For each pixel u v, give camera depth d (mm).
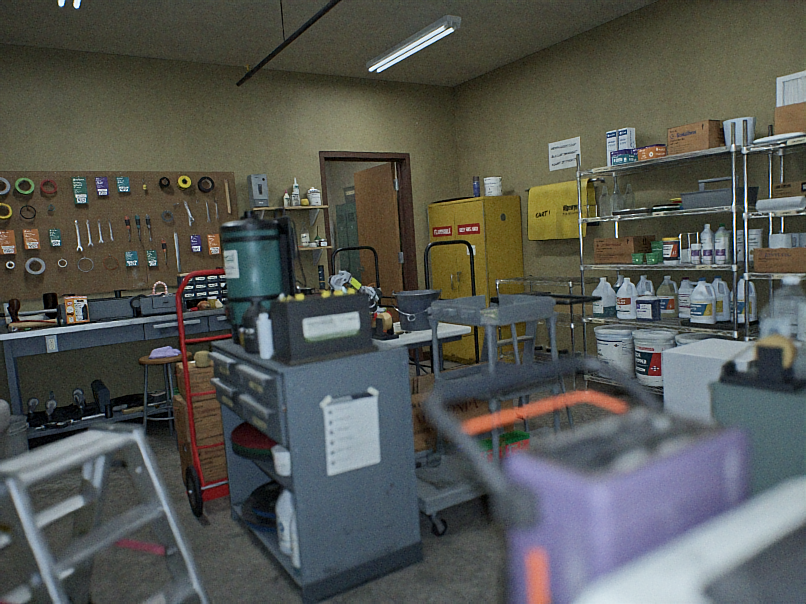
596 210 4714
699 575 667
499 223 5647
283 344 2178
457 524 2718
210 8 3960
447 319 2869
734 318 3659
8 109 4359
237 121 5243
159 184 4862
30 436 3933
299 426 2117
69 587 2064
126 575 2473
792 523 731
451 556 2449
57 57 4505
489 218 5579
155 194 4894
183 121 5005
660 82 4418
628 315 4399
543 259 5612
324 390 2162
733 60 3961
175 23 4174
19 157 4409
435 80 6146
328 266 5774
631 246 4385
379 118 5992
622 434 901
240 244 2615
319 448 2163
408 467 2371
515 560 858
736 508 870
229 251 2641
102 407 4337
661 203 4520
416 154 6246
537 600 784
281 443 2121
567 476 764
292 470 2112
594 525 725
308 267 5666
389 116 6051
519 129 5687
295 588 2295
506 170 5899
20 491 1505
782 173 3730
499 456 2709
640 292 4508
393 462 2335
